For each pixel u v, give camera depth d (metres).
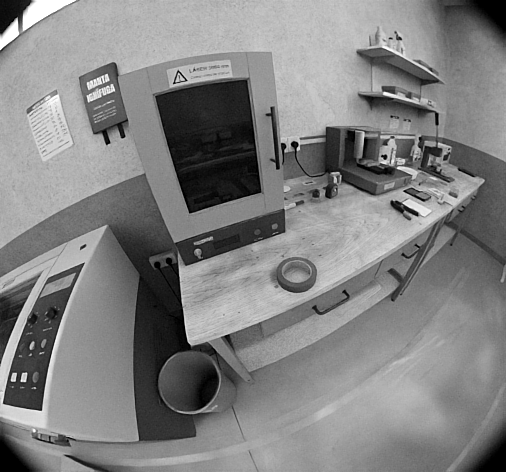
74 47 0.313
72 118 0.500
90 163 0.651
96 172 0.687
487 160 1.042
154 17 0.392
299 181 1.065
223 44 0.579
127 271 0.829
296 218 0.748
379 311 1.212
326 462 0.515
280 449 0.623
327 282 0.480
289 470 0.513
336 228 0.663
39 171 0.526
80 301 0.421
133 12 0.336
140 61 0.501
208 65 0.311
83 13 0.223
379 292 1.160
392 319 1.130
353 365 0.951
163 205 0.463
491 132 0.860
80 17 0.229
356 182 0.909
